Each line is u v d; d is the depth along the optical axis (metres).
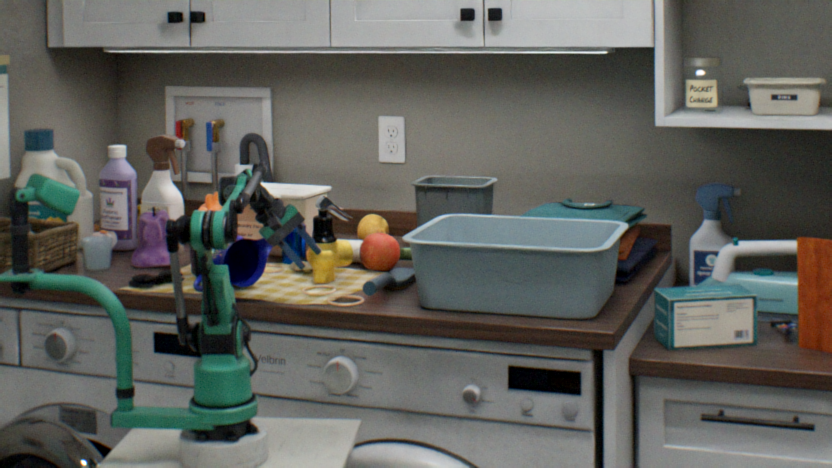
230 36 2.719
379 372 2.160
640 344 2.216
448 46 2.545
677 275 2.721
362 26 2.610
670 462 2.138
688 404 2.133
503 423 2.091
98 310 2.365
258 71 3.066
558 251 2.052
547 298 2.083
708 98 2.454
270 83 3.056
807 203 2.622
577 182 2.794
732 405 2.107
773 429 2.084
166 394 2.319
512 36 2.497
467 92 2.879
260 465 1.915
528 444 2.076
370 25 2.604
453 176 2.655
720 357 2.125
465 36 2.532
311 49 2.707
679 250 2.719
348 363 2.161
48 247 2.482
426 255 2.144
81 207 2.721
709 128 2.690
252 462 1.899
